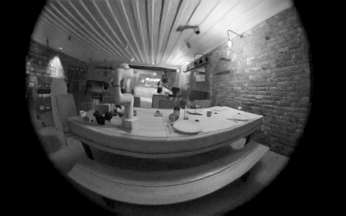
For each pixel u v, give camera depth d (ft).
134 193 0.731
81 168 0.712
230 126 2.370
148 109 4.452
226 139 2.128
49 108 2.358
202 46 10.920
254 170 1.345
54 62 7.678
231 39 7.076
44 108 1.869
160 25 7.332
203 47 11.182
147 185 1.050
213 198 0.900
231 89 7.527
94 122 1.922
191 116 3.735
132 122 2.124
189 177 1.360
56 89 2.669
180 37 9.310
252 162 1.158
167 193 0.867
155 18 6.430
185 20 6.484
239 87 6.175
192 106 10.514
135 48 13.163
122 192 0.655
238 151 1.978
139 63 23.245
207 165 1.728
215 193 1.115
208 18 5.671
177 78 25.358
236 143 4.142
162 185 1.105
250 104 4.830
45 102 3.444
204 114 3.999
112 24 6.662
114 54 15.658
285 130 1.463
